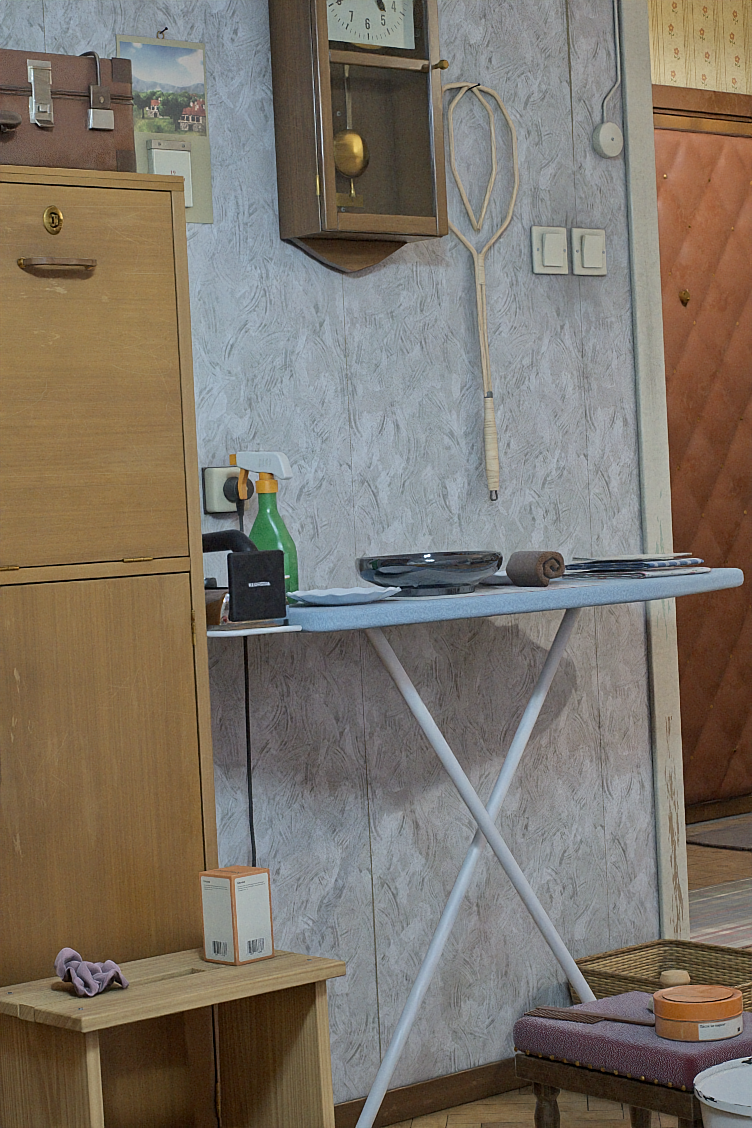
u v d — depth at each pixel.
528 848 3.944
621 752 4.093
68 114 2.924
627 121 4.102
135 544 2.939
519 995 3.927
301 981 2.788
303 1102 2.858
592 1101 3.814
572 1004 4.008
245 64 3.571
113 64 2.967
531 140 3.964
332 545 3.674
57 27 3.353
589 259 4.032
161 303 2.968
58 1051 2.658
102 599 2.906
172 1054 2.968
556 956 3.634
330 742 3.668
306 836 3.635
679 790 4.170
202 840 3.002
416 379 3.791
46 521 2.854
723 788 6.834
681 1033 3.062
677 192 6.727
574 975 3.647
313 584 3.649
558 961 3.641
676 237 6.712
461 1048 3.841
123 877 2.922
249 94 3.576
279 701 3.603
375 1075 3.721
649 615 4.128
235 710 3.548
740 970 3.968
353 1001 3.693
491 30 3.906
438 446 3.821
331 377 3.676
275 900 3.595
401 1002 3.758
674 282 6.719
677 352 6.717
